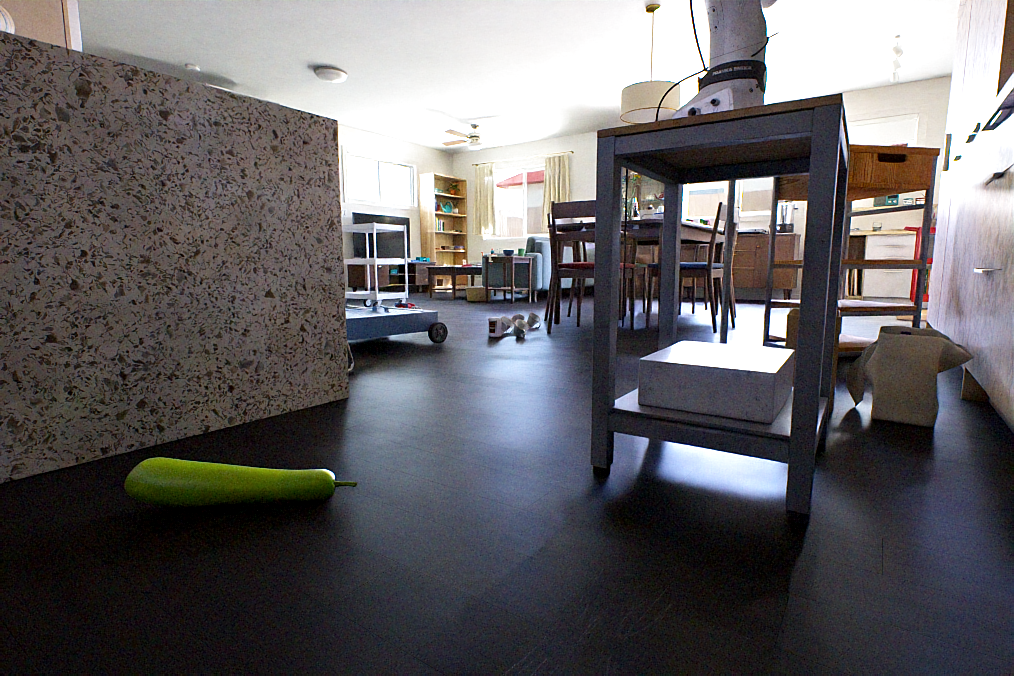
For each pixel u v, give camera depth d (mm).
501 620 675
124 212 1238
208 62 5217
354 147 7752
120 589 740
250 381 1520
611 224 1056
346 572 781
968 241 1941
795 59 5145
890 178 2410
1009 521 935
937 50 4931
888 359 1519
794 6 4091
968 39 2485
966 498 1027
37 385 1132
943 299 2526
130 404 1277
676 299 1453
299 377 1649
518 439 1376
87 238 1184
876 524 925
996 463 1209
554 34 4586
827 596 724
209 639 641
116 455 1261
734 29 1055
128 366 1268
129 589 740
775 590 737
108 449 1247
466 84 5855
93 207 1189
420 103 6542
